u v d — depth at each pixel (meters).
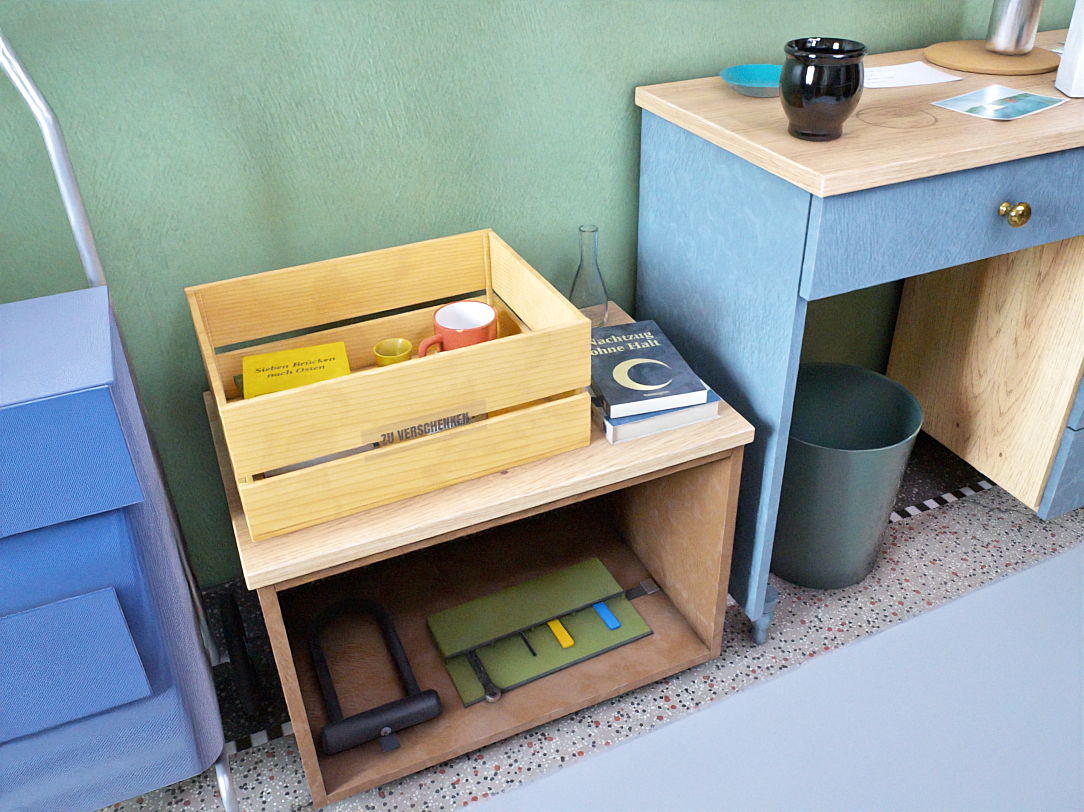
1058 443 1.452
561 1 1.188
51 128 0.913
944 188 1.051
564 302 1.060
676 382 1.141
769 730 0.254
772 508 1.239
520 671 1.318
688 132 1.199
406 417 0.979
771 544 1.277
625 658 1.337
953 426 1.643
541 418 1.057
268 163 1.139
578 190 1.333
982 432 1.582
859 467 1.376
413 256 1.214
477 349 0.975
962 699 0.261
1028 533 1.641
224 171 1.123
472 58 1.178
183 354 1.214
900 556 1.600
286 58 1.088
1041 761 0.243
